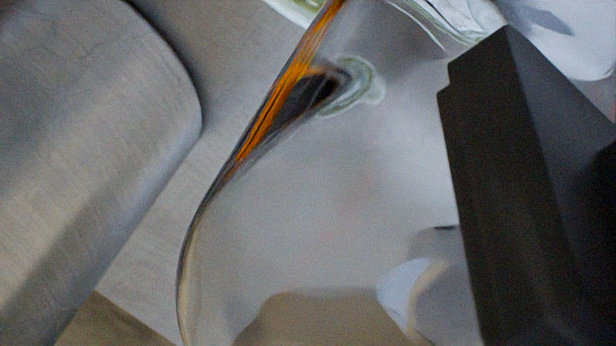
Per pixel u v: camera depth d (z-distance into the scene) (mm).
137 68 591
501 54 110
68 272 569
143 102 592
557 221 89
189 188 690
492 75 109
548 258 87
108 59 582
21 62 560
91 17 584
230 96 616
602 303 83
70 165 564
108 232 587
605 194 102
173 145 614
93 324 2622
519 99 103
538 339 83
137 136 590
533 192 93
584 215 94
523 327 83
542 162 95
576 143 106
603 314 82
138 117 590
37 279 554
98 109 576
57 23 574
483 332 88
